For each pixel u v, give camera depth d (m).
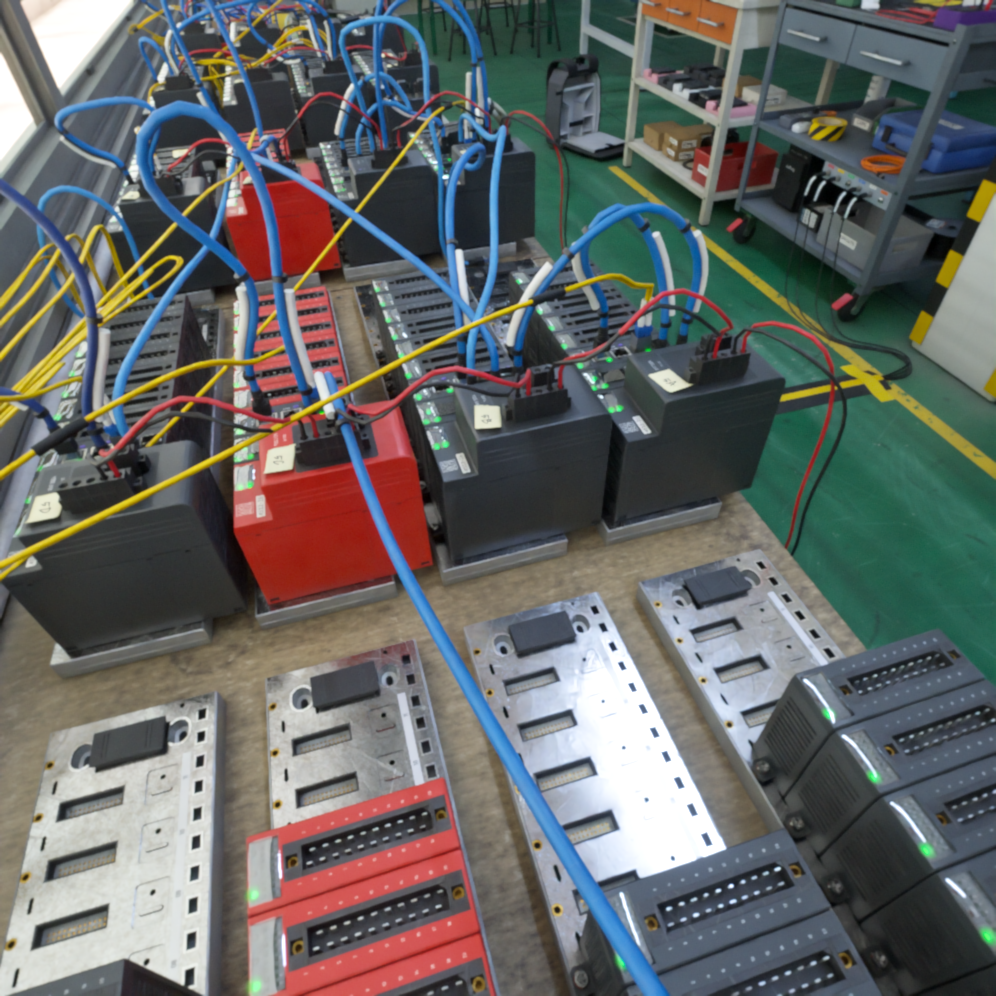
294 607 0.483
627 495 0.514
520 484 0.472
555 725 0.418
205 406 0.638
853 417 1.915
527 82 4.881
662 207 0.438
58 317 0.764
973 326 1.932
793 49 5.378
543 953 0.341
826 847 0.343
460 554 0.508
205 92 0.797
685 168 3.084
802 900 0.264
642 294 2.488
